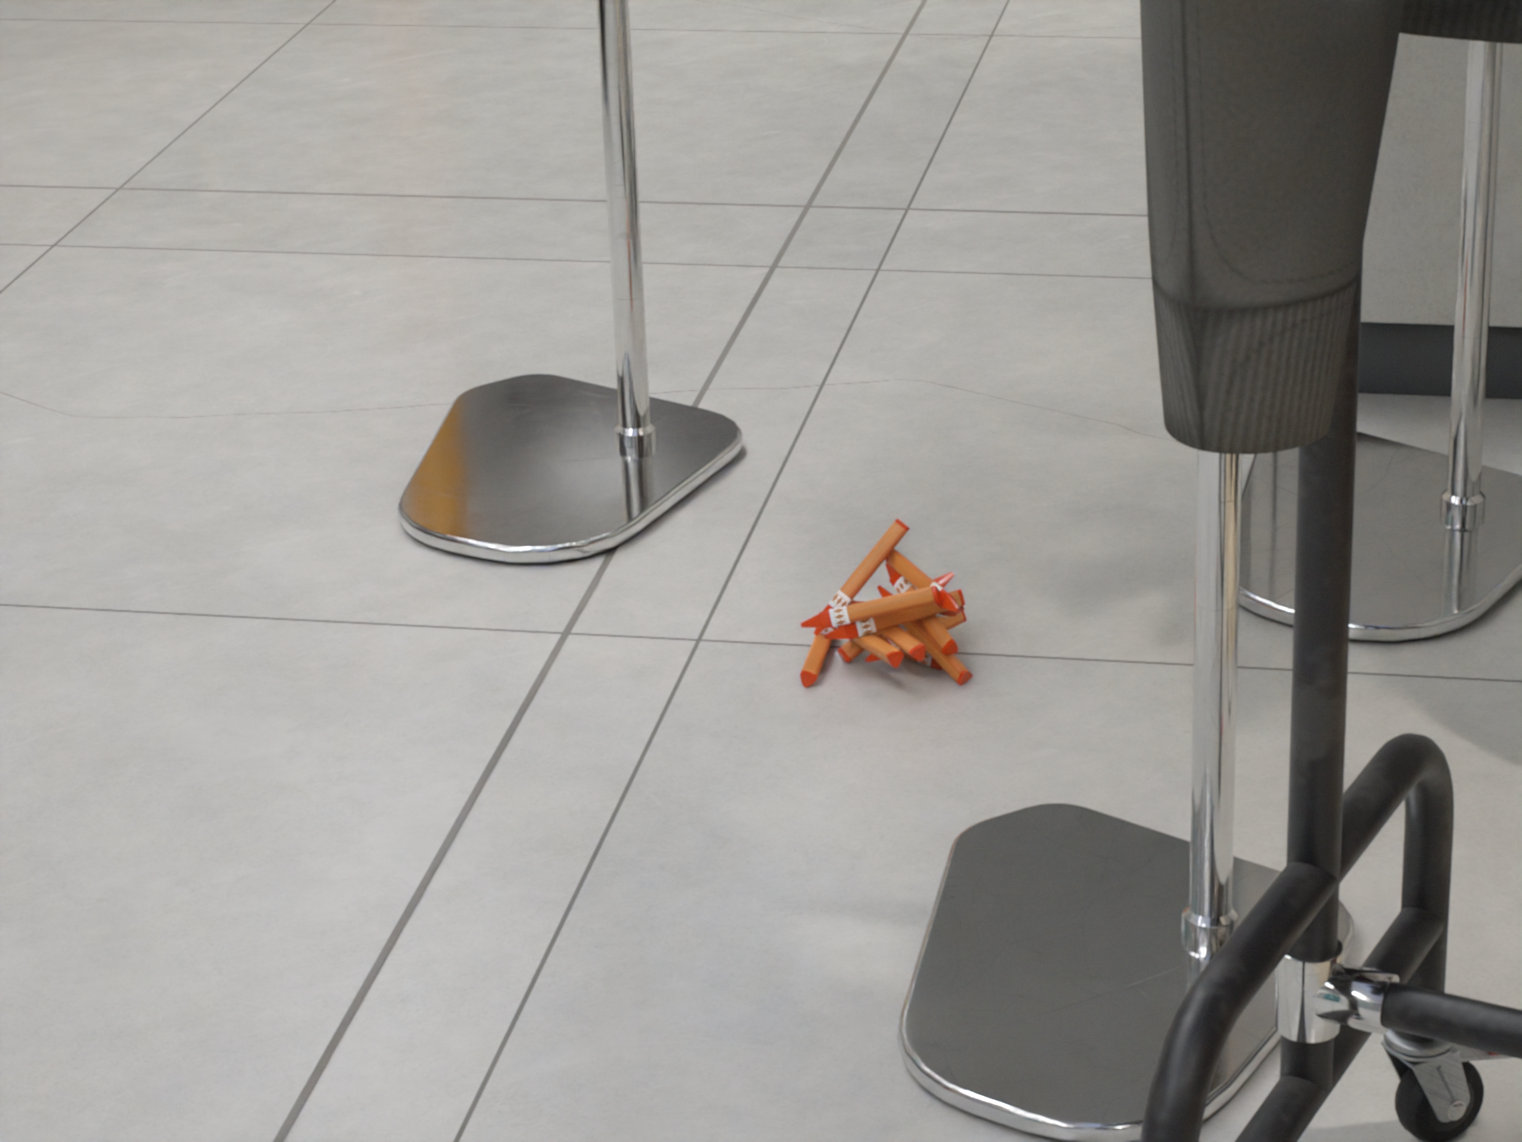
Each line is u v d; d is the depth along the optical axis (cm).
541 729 236.4
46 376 302.2
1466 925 208.2
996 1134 189.6
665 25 400.3
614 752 232.9
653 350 302.8
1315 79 116.5
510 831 223.3
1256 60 115.0
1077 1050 194.1
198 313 315.7
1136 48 384.8
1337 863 161.5
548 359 301.7
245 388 297.8
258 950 210.5
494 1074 196.9
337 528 269.3
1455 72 273.3
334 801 227.9
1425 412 283.5
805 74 379.8
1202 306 119.2
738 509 270.0
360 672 245.6
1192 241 118.0
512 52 392.0
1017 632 247.9
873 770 229.3
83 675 246.7
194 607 256.7
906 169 347.5
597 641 249.0
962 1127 190.3
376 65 389.1
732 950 208.6
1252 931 155.6
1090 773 227.8
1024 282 315.6
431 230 335.1
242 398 295.7
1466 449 258.1
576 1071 196.9
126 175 354.8
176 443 286.7
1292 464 270.3
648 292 316.6
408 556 263.9
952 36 391.8
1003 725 234.6
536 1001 204.0
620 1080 195.9
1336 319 121.7
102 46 400.6
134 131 369.0
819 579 257.5
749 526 266.9
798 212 336.2
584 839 222.0
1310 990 163.4
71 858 222.0
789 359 299.6
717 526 267.1
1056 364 296.3
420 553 264.4
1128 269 317.9
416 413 291.0
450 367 300.7
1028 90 371.3
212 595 258.6
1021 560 259.3
